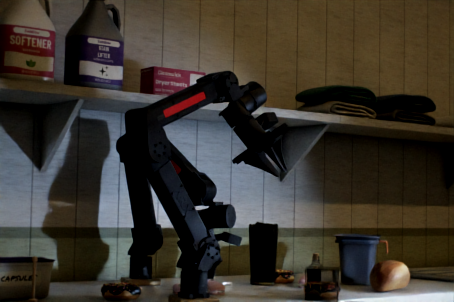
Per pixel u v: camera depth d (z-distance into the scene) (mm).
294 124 2722
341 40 3043
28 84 2038
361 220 3071
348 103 2741
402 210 3203
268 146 1962
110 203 2465
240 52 2768
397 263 2307
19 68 2086
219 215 2223
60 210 2371
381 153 3145
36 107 2339
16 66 2082
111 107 2353
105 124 2464
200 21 2678
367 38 3123
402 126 2820
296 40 2915
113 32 2253
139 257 2332
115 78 2247
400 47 3229
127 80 2513
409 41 3260
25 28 2098
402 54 3234
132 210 2354
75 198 2399
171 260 2582
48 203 2350
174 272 2587
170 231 2584
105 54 2230
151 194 2380
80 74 2190
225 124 2722
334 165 3000
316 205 2943
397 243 3180
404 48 3242
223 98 1949
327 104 2694
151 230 2327
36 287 1919
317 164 2952
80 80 2189
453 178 3338
